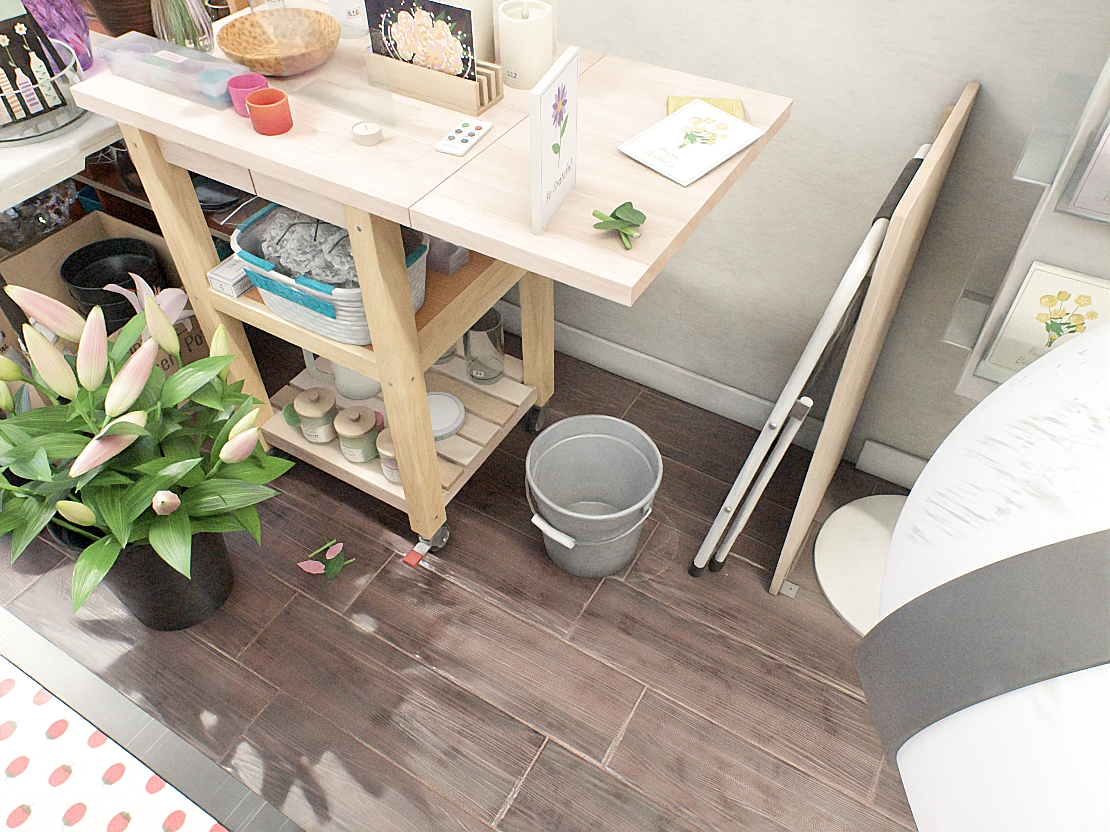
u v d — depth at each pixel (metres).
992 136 1.290
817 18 1.312
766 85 1.418
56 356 1.133
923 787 0.165
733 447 1.879
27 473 1.180
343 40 1.341
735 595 1.616
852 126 1.387
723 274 1.705
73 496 1.433
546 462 1.633
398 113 1.174
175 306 1.502
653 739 1.424
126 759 0.689
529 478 1.514
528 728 1.437
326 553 1.686
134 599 1.469
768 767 1.392
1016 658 0.149
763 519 1.741
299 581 1.641
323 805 1.353
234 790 0.674
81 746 0.697
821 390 1.763
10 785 0.676
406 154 1.096
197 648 1.544
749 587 1.629
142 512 1.300
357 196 1.043
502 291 1.497
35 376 1.316
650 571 1.654
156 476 1.266
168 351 1.330
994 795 0.148
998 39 1.208
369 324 1.243
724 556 1.607
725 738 1.425
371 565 1.666
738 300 1.727
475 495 1.786
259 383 1.655
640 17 1.458
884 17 1.264
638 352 1.965
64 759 0.689
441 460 1.637
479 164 1.079
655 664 1.518
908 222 1.066
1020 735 0.147
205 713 1.459
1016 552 0.160
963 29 1.222
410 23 1.141
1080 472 0.161
